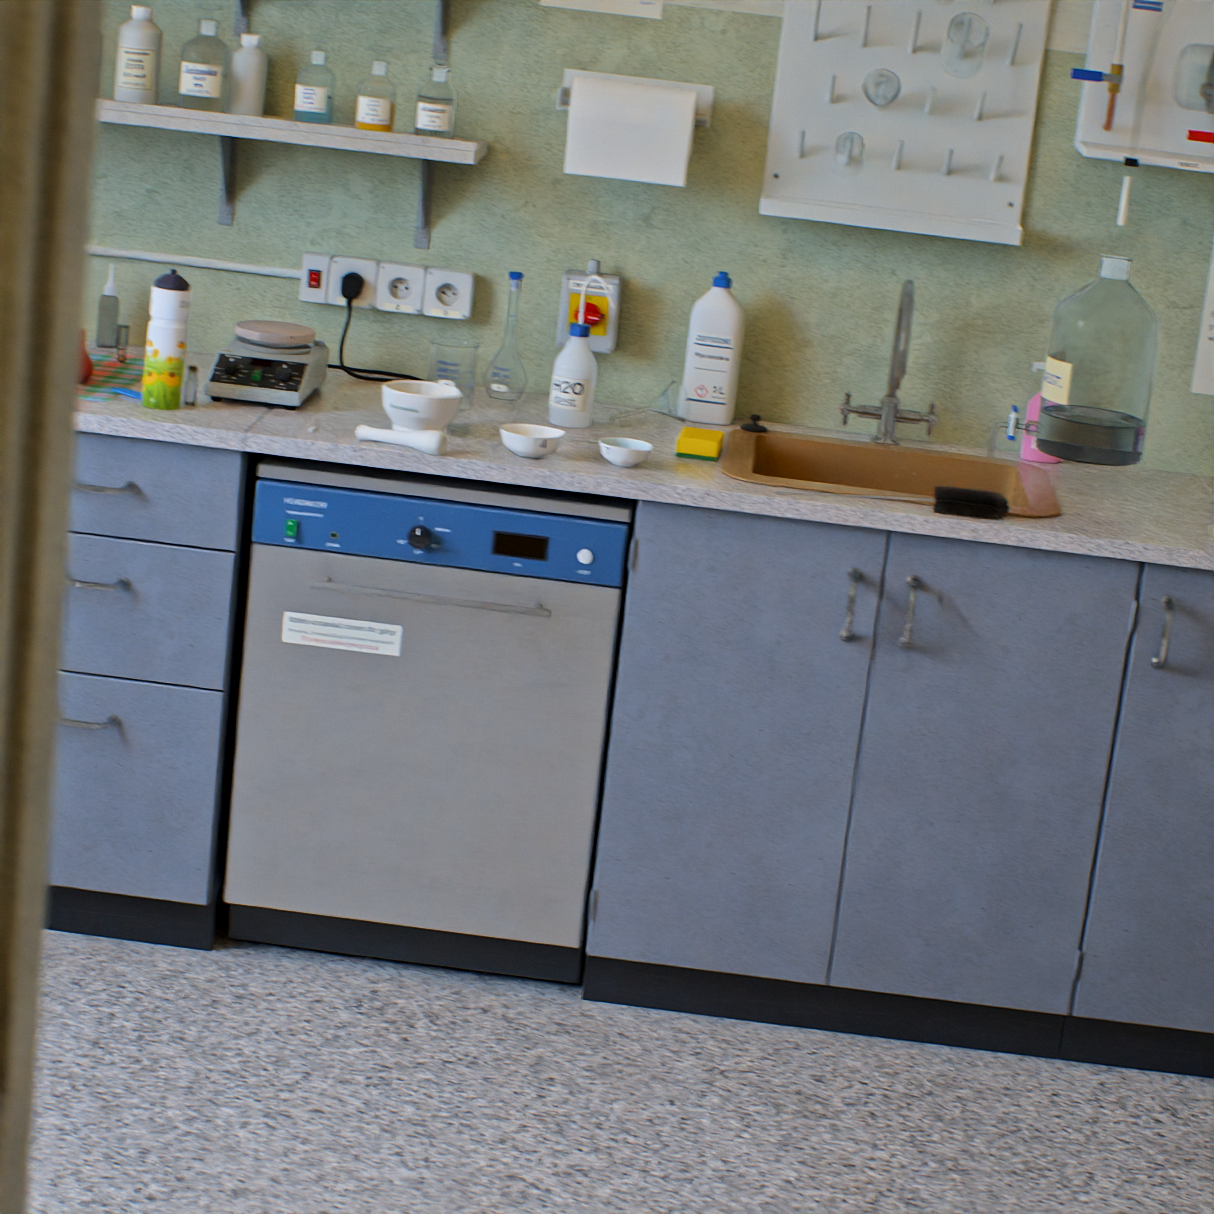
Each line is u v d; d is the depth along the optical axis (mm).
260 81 5004
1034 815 4662
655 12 5011
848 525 4567
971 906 4705
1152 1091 4735
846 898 4715
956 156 5028
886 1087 4634
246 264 5150
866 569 4582
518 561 4622
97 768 4739
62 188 1574
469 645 4664
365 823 4747
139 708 4710
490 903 4768
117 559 4652
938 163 5033
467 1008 4757
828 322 5123
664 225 5100
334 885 4777
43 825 1690
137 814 4754
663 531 4587
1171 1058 4810
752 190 5076
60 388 1613
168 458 4607
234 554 4641
